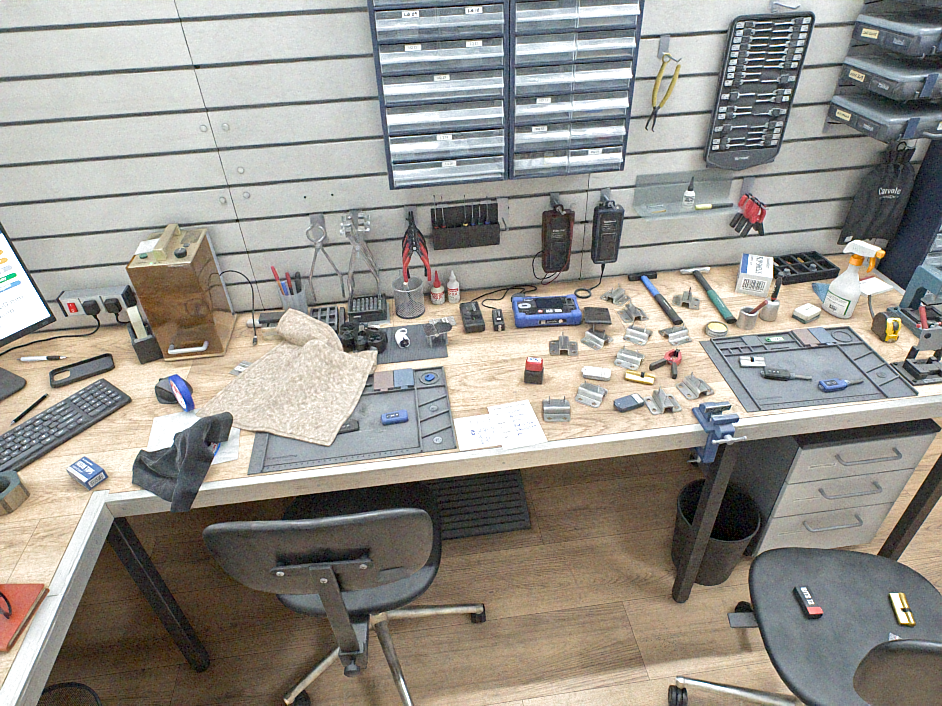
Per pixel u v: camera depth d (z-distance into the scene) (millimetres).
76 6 1341
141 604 1985
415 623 1900
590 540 2118
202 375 1626
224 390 1566
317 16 1411
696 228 1885
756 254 1973
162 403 1537
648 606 1917
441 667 1790
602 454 1406
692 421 1422
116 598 2005
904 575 1407
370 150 1613
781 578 1412
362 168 1639
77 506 1286
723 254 1957
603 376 1542
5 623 1063
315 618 1925
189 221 1667
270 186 1637
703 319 1750
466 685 1747
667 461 2393
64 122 1479
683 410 1453
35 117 1463
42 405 1551
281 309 1873
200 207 1647
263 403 1514
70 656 1855
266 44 1433
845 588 1390
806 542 1919
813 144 1765
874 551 2044
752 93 1628
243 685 1769
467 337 1721
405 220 1744
